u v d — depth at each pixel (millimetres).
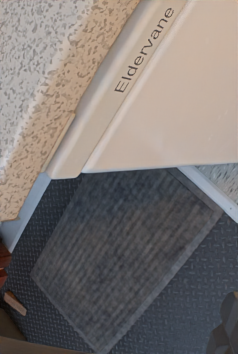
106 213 1343
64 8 220
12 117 246
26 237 1583
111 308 1349
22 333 1643
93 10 214
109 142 348
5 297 1643
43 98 237
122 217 1308
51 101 243
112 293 1343
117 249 1324
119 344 1345
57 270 1484
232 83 444
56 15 223
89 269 1395
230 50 387
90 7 212
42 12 230
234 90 461
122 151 374
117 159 378
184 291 1198
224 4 322
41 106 240
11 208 289
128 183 1290
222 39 361
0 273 1649
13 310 1665
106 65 287
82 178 1405
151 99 348
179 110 398
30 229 1567
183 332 1202
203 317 1163
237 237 1100
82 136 312
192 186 1171
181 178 1189
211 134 503
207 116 456
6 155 252
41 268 1533
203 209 1149
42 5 230
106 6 219
